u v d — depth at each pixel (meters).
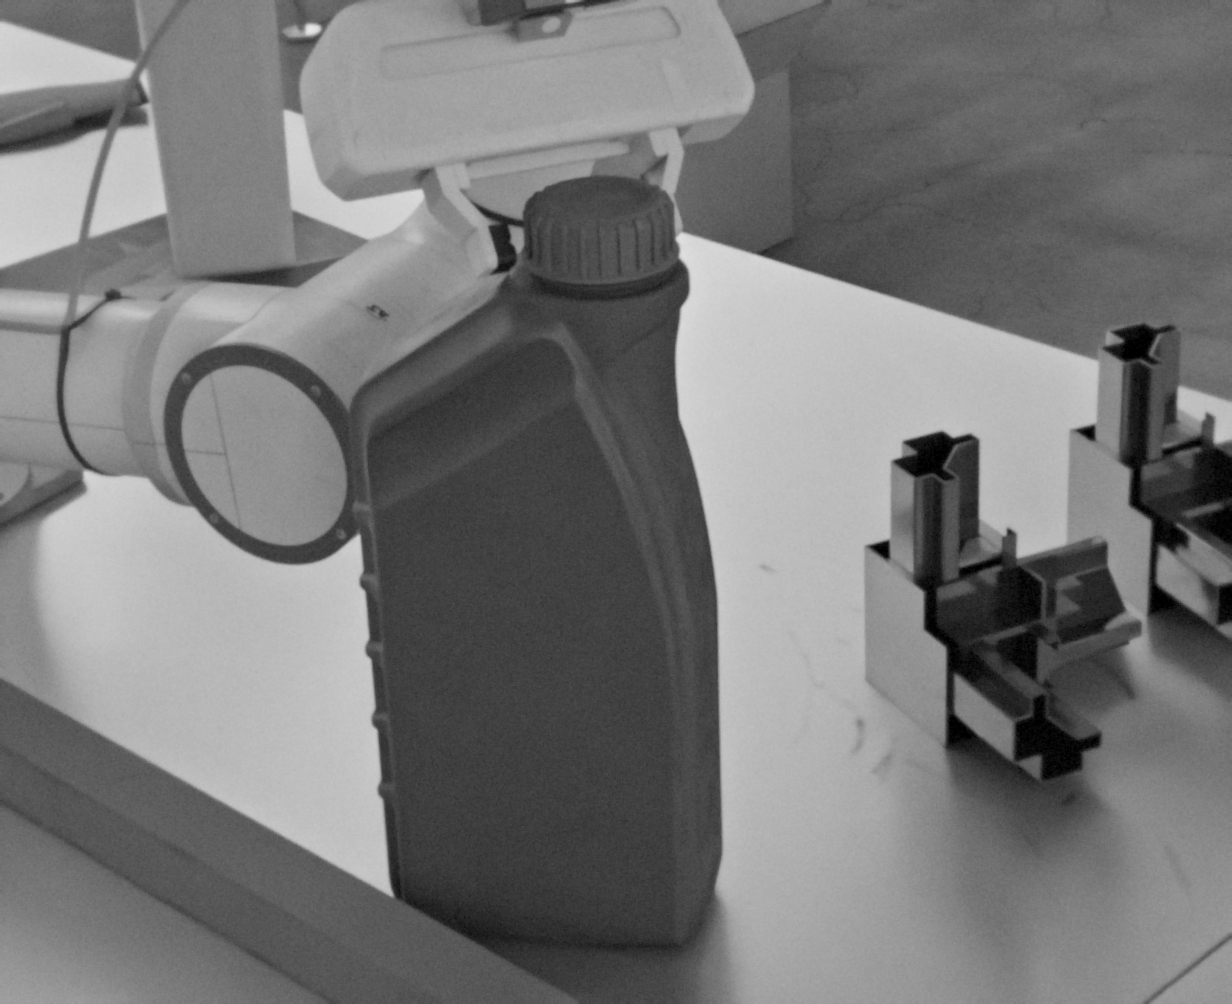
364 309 1.404
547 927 1.350
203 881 1.371
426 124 1.224
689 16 1.287
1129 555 1.613
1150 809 1.439
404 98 1.224
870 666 1.555
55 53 2.624
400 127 1.219
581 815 1.316
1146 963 1.326
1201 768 1.470
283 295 1.420
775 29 3.985
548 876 1.335
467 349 1.229
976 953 1.339
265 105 2.043
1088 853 1.407
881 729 1.518
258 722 1.554
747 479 1.787
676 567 1.267
